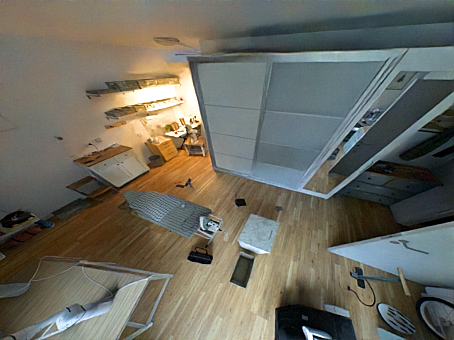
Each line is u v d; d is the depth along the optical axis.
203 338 1.197
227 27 1.160
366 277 1.440
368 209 2.257
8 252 1.760
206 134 2.274
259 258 1.691
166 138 3.161
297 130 1.635
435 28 1.101
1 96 1.453
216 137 2.300
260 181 2.791
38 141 1.779
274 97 1.443
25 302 0.998
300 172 2.165
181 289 1.460
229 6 0.750
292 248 1.782
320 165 1.863
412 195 1.906
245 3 0.715
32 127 1.697
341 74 1.117
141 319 1.289
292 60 1.155
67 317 0.744
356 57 1.002
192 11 0.815
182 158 3.530
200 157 3.565
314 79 1.206
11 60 1.424
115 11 0.808
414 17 0.943
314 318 1.189
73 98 1.895
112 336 0.871
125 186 2.717
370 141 1.391
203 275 1.557
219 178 2.896
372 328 1.238
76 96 1.912
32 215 1.793
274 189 2.631
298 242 1.842
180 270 1.596
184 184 2.755
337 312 1.203
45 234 1.947
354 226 2.020
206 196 2.499
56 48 1.627
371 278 1.386
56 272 1.143
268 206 2.315
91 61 1.905
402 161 1.989
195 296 1.415
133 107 2.366
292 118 1.545
